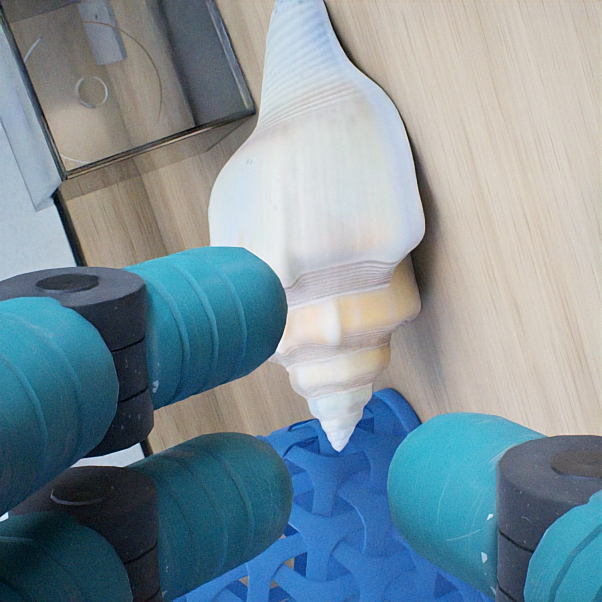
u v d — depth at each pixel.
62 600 0.214
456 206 0.392
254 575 0.446
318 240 0.390
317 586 0.450
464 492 0.249
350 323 0.403
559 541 0.222
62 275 0.236
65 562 0.220
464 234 0.394
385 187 0.394
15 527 0.227
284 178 0.394
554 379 0.376
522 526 0.233
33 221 0.692
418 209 0.398
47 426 0.202
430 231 0.414
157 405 0.241
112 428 0.228
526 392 0.394
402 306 0.412
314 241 0.390
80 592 0.220
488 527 0.243
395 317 0.410
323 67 0.413
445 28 0.361
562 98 0.322
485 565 0.245
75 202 0.698
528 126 0.340
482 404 0.424
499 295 0.388
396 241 0.393
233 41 0.510
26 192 0.690
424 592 0.461
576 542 0.219
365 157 0.395
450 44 0.362
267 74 0.422
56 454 0.206
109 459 0.715
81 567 0.221
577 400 0.368
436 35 0.367
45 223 0.694
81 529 0.228
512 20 0.330
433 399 0.459
